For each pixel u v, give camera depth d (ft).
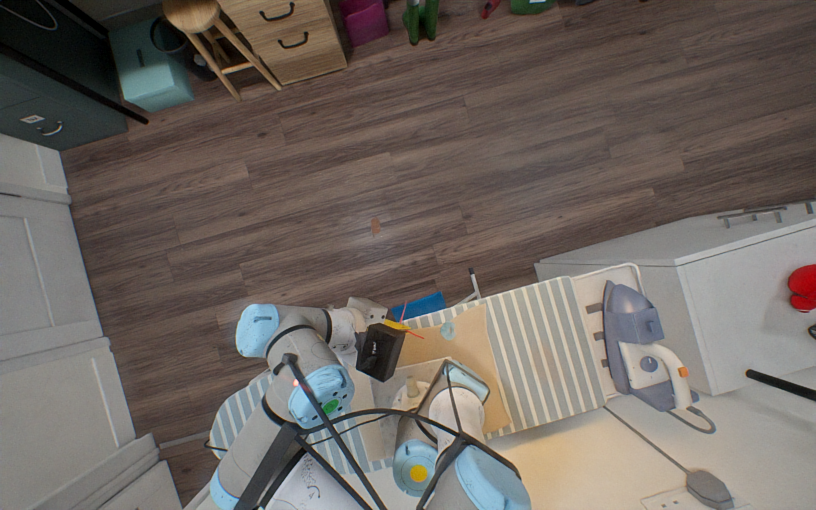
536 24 5.095
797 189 5.070
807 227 2.247
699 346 2.234
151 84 4.629
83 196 5.072
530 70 5.088
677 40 5.092
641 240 3.734
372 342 1.229
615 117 5.081
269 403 0.899
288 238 5.065
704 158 5.075
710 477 1.567
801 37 5.092
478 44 5.092
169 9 3.616
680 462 1.827
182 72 4.947
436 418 1.402
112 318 5.055
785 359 2.233
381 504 0.713
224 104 5.085
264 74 4.680
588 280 2.249
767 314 2.236
